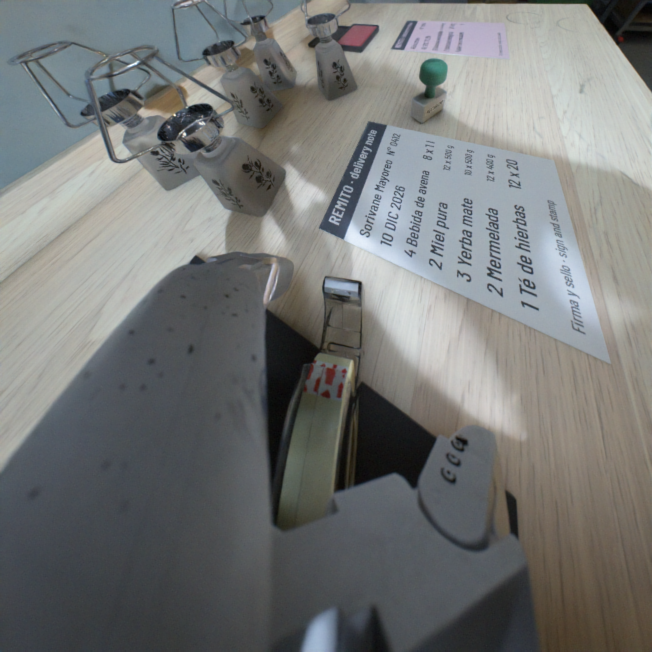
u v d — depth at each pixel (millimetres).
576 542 93
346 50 450
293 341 147
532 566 91
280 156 273
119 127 261
